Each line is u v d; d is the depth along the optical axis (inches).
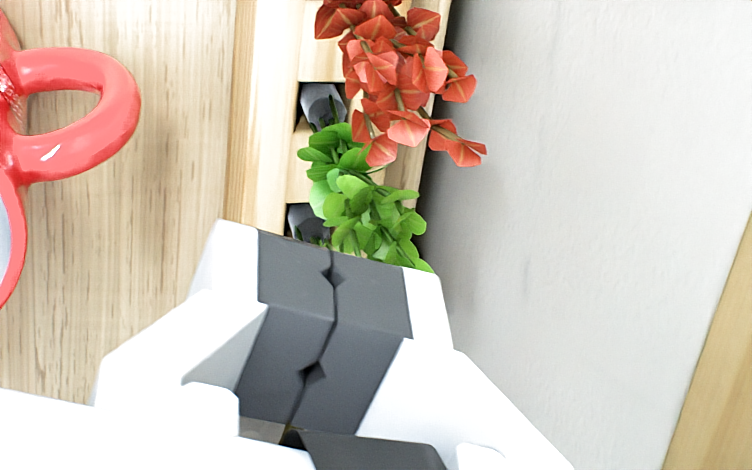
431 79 10.63
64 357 17.37
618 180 13.17
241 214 15.03
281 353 5.62
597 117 13.62
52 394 17.69
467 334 17.96
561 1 14.50
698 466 10.53
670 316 12.17
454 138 10.80
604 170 13.48
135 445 4.00
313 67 14.07
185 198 16.33
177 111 15.58
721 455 10.17
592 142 13.76
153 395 4.64
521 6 15.68
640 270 12.74
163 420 4.56
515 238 16.04
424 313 5.81
